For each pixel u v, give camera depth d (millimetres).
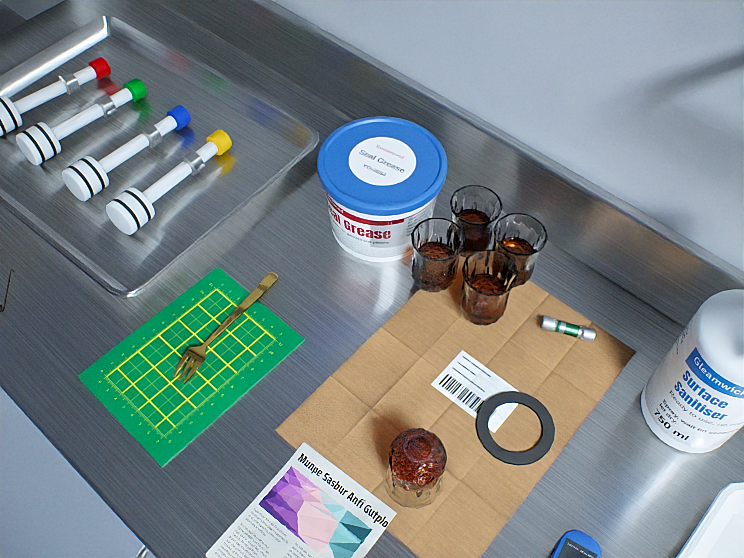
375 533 602
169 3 1023
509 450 645
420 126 747
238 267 762
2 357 695
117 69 947
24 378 682
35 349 700
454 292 744
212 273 754
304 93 925
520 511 616
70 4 1035
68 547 1453
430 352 702
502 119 747
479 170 791
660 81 591
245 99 894
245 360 694
